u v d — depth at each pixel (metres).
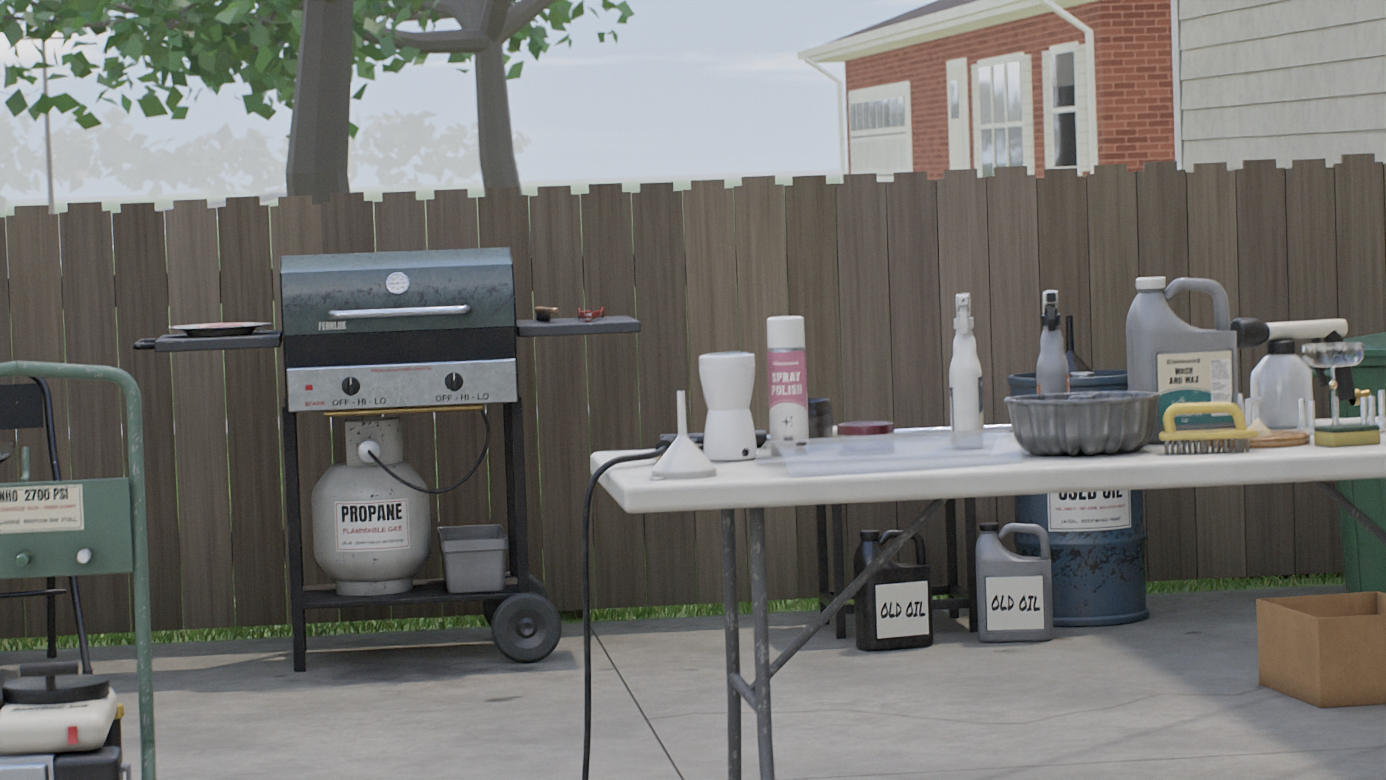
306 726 8.168
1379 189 10.093
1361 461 5.814
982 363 10.002
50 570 5.965
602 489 9.910
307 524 9.829
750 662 8.954
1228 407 5.889
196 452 9.785
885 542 9.110
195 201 9.744
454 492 9.866
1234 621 9.395
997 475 5.752
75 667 5.618
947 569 9.678
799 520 9.973
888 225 9.951
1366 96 11.238
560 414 9.885
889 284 9.964
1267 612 8.189
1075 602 9.392
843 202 9.934
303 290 9.024
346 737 7.983
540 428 9.881
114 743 5.896
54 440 9.439
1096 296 10.025
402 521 9.173
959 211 9.970
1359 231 10.094
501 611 9.066
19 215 9.697
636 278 9.885
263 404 9.797
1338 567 10.146
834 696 8.327
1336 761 7.195
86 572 5.971
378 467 9.192
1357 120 11.327
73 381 9.738
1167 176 10.026
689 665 8.941
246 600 9.823
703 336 9.914
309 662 9.263
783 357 6.145
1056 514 9.390
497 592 9.164
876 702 8.210
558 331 9.129
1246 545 10.114
